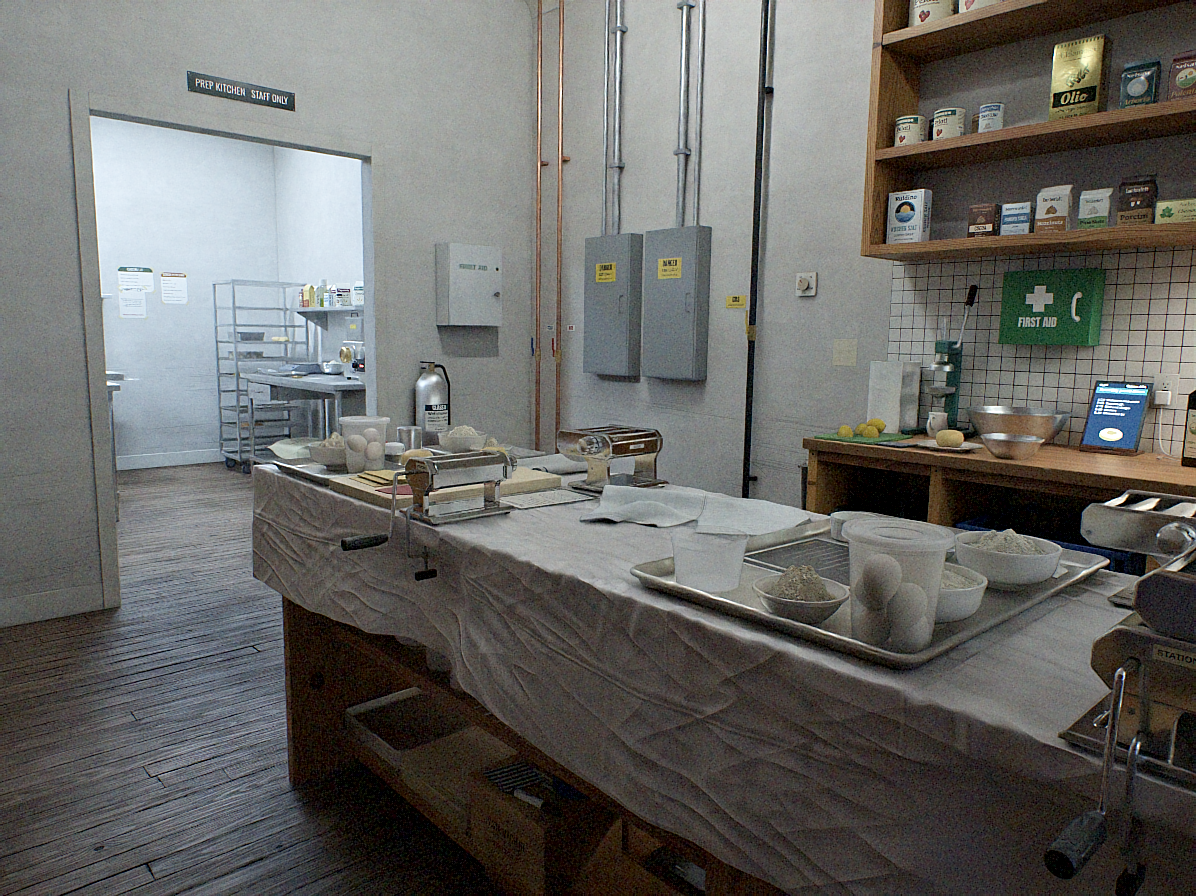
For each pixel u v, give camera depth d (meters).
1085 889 0.801
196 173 7.560
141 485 6.710
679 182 4.154
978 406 3.056
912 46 3.046
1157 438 2.757
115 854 2.015
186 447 7.761
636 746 1.157
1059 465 2.460
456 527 1.549
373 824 2.154
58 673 3.058
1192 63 2.441
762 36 3.703
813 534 1.525
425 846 2.066
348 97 4.272
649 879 1.764
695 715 1.085
